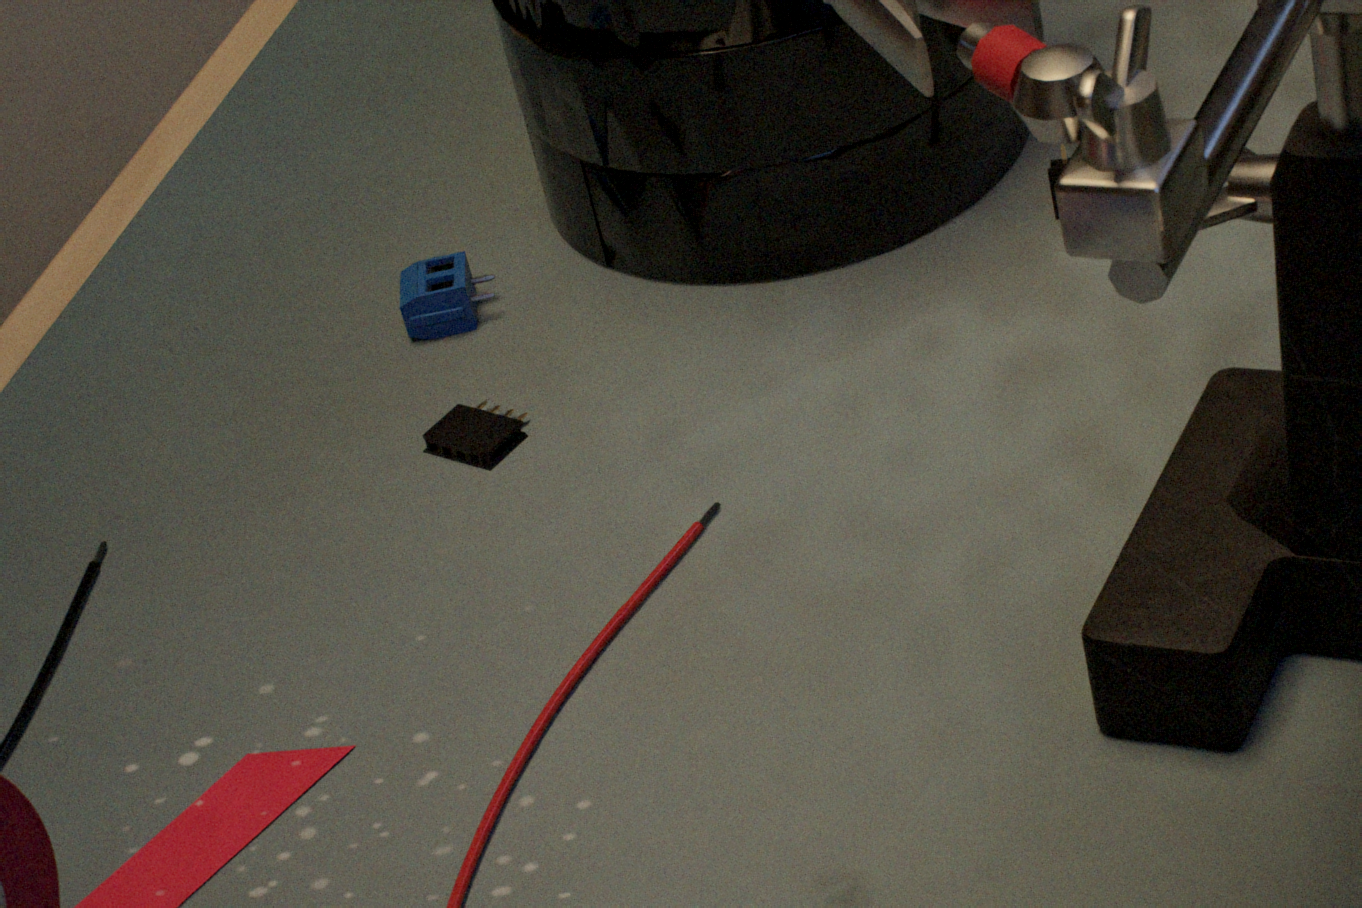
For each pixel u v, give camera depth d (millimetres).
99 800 400
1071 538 403
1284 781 359
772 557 412
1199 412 393
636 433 442
